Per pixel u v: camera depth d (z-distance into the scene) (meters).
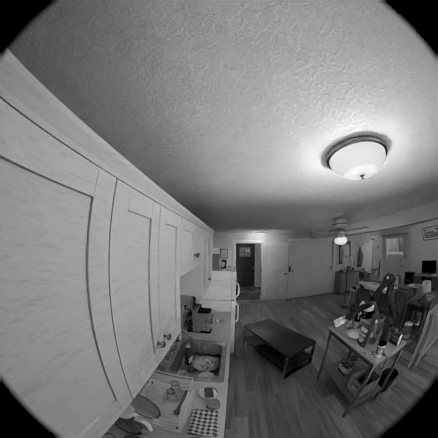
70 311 0.205
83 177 0.264
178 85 0.360
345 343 1.086
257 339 2.517
